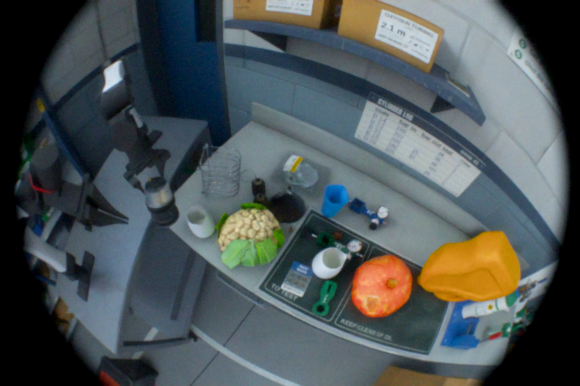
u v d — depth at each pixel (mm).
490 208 534
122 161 709
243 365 960
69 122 702
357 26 307
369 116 629
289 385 888
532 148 284
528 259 454
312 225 646
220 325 1122
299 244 608
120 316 375
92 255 450
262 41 613
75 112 723
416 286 539
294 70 652
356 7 274
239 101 897
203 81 1140
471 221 602
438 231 659
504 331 264
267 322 1179
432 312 478
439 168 595
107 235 519
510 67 219
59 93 513
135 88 1165
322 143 790
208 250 568
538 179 302
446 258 397
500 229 539
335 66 570
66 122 674
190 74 1146
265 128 873
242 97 869
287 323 1187
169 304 892
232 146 801
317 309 500
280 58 639
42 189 130
